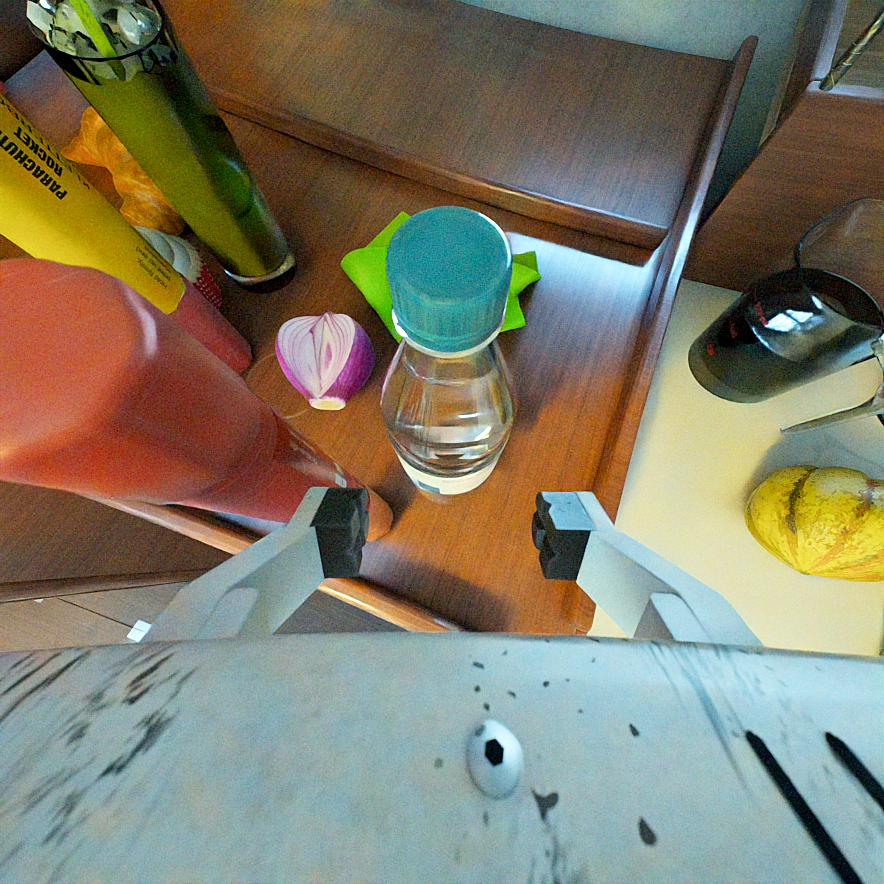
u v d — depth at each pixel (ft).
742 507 1.213
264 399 1.008
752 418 1.315
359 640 0.170
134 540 2.483
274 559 0.244
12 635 3.629
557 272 1.158
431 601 0.841
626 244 1.192
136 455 0.189
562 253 1.182
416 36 1.507
